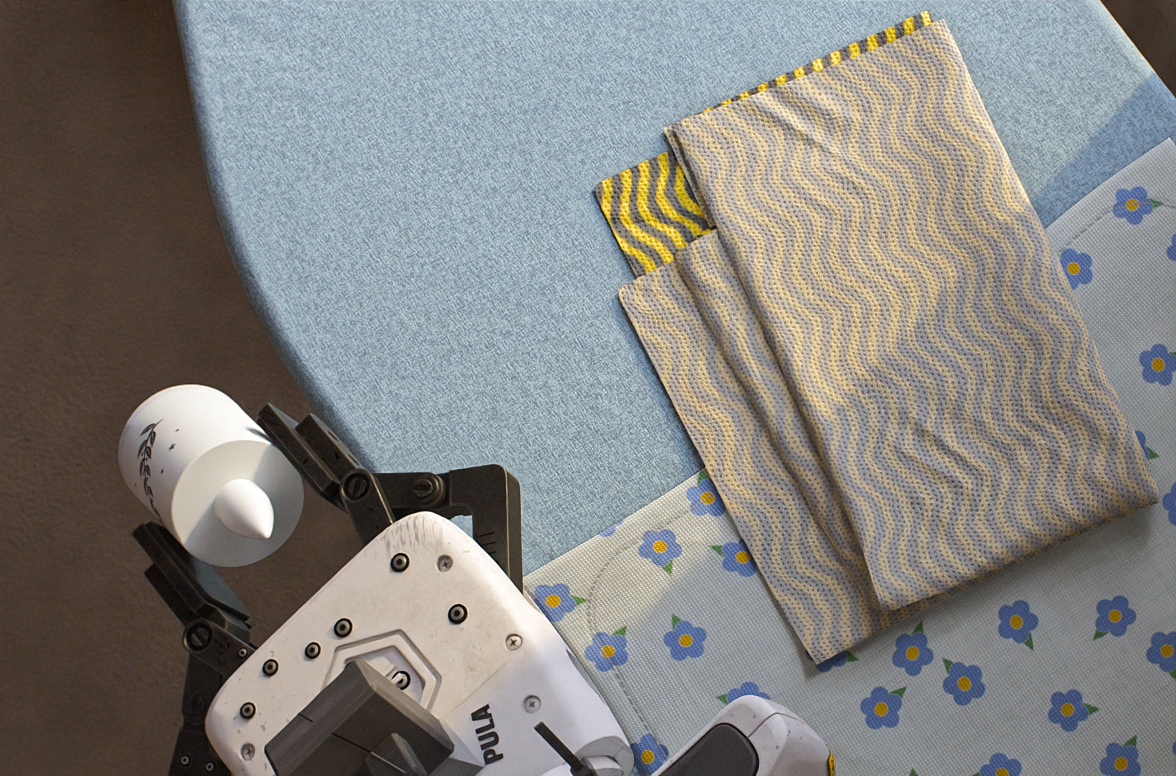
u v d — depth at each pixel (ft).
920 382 3.129
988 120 3.193
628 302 3.171
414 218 3.195
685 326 3.165
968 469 3.111
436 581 2.293
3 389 6.078
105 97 6.219
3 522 6.017
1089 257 3.191
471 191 3.202
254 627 5.978
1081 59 3.246
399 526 2.321
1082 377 3.107
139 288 6.129
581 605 3.100
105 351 6.099
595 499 3.130
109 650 5.963
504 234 3.192
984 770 3.071
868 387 3.127
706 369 3.155
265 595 5.993
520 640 2.257
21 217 6.159
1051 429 3.111
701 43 3.243
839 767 3.068
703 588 3.106
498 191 3.203
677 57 3.239
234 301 6.126
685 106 3.227
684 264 3.169
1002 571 3.117
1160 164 3.216
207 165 3.214
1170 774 3.073
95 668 5.955
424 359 3.161
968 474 3.109
